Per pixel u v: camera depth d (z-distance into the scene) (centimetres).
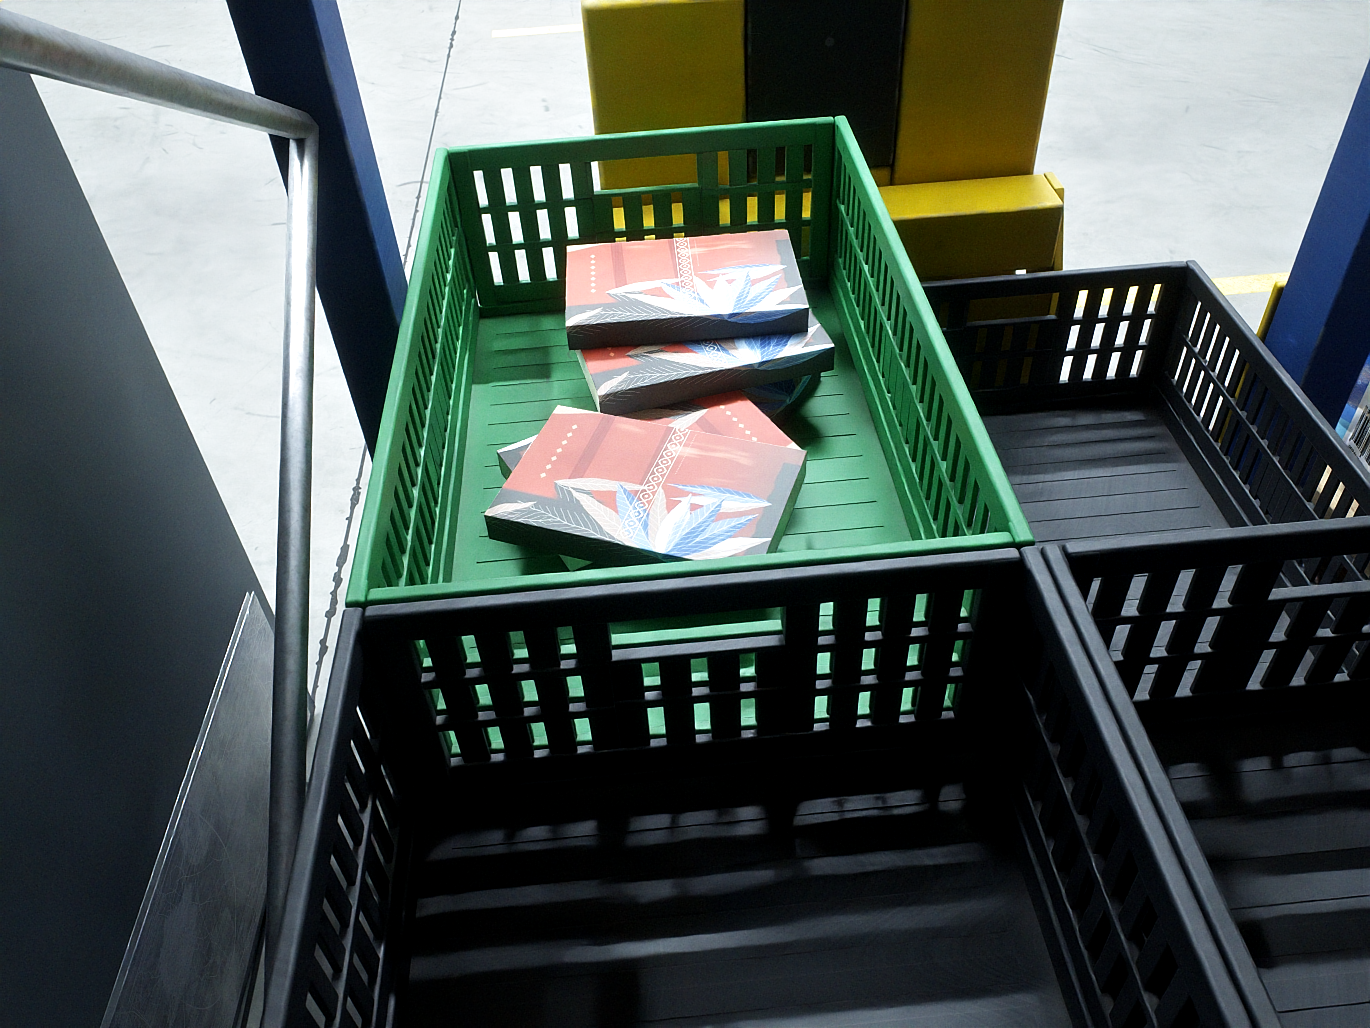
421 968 66.1
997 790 72.4
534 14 289.4
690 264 103.8
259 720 107.5
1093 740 54.9
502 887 69.7
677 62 114.7
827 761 74.8
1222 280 181.2
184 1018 88.4
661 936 66.8
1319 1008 62.0
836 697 70.8
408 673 64.9
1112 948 55.9
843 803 72.9
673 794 74.1
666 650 66.4
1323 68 241.6
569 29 279.9
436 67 265.3
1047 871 64.5
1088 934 59.2
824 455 99.0
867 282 100.1
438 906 68.9
